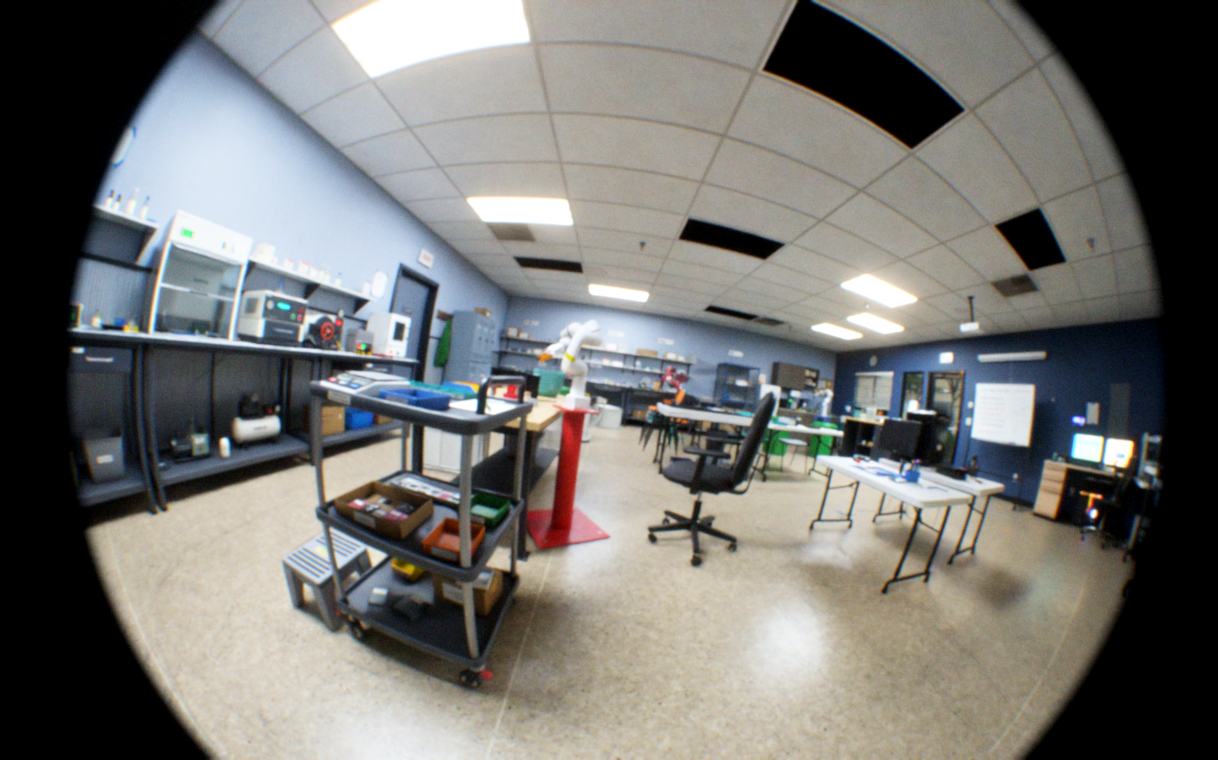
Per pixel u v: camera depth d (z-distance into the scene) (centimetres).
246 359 122.8
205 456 69.2
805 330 628.8
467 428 55.8
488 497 98.1
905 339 475.5
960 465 320.0
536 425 135.5
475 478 187.0
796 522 224.3
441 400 69.6
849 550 166.4
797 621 101.4
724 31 79.5
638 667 79.8
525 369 708.7
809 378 768.1
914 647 60.3
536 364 750.8
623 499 253.7
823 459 207.4
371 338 247.5
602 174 233.8
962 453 320.7
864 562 146.4
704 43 90.5
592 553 160.1
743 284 446.8
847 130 116.4
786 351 767.1
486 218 331.3
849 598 111.5
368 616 57.7
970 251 152.3
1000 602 52.1
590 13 78.4
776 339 765.9
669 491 288.9
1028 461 172.5
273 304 116.5
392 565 83.1
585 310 752.3
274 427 132.8
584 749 43.7
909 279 259.8
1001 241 111.3
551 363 751.8
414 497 80.8
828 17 48.7
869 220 196.1
